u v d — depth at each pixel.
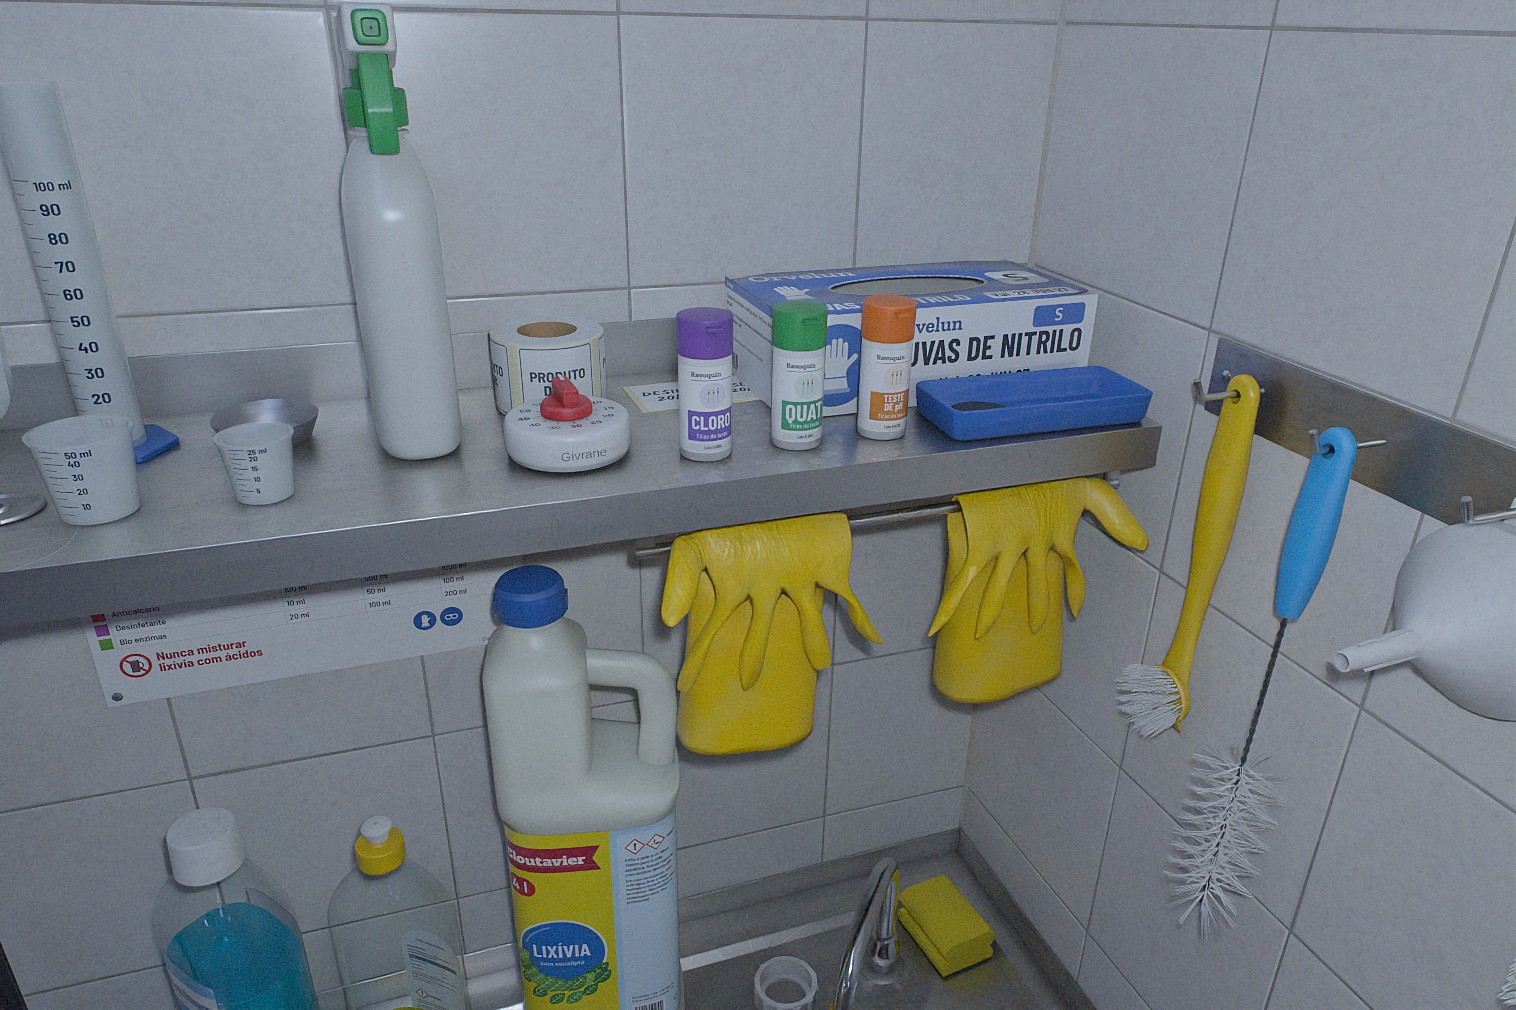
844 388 0.708
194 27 0.613
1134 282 0.759
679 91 0.721
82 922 0.824
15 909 0.800
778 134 0.757
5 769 0.754
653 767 0.794
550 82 0.691
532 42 0.678
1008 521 0.717
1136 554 0.798
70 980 0.841
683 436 0.636
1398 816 0.606
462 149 0.689
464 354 0.740
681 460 0.639
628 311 0.774
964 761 1.096
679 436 0.648
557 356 0.676
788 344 0.627
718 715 0.708
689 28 0.707
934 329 0.715
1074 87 0.793
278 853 0.859
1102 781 0.878
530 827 0.758
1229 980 0.762
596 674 0.755
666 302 0.780
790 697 0.721
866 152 0.786
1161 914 0.826
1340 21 0.574
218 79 0.628
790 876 1.069
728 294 0.775
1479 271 0.520
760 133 0.752
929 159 0.806
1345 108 0.578
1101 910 0.904
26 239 0.627
